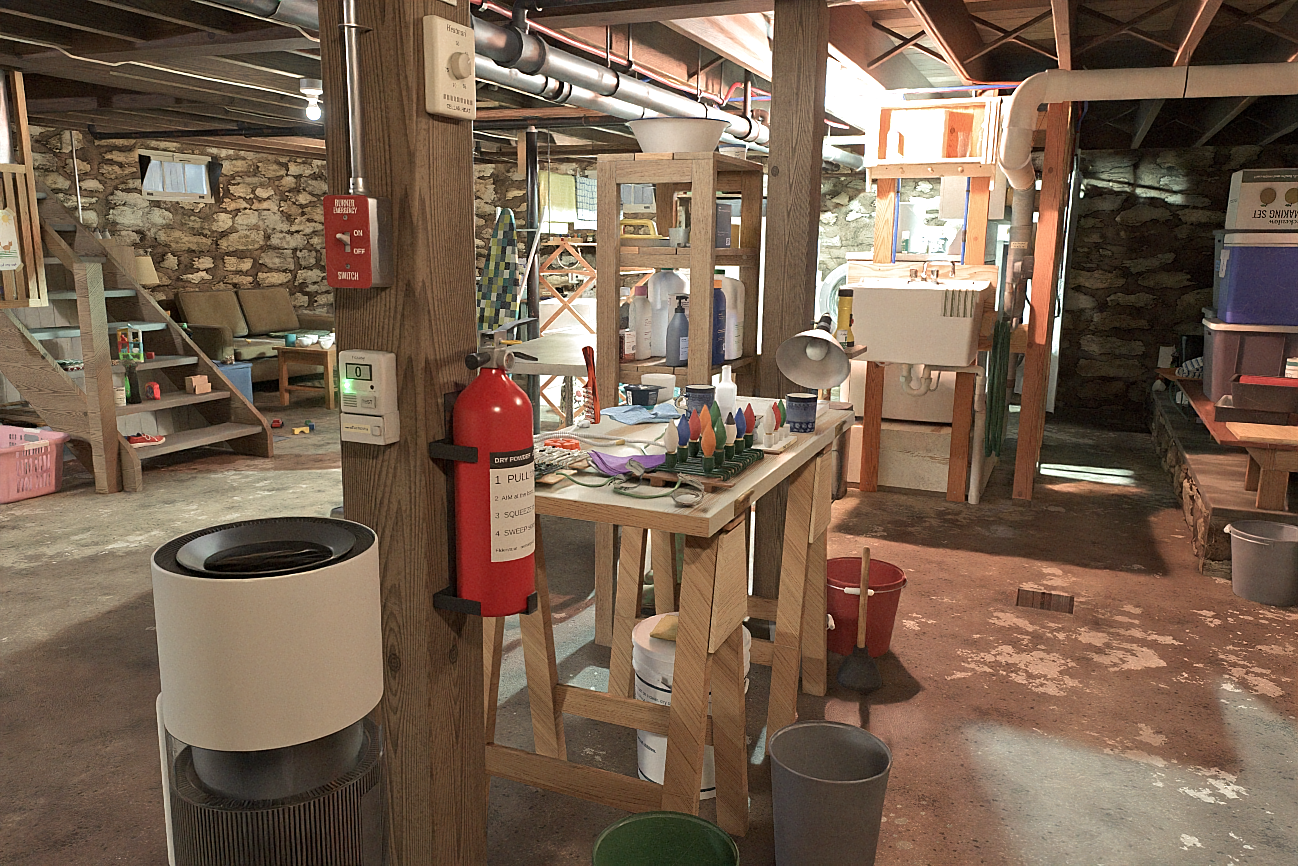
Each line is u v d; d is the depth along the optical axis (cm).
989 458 535.3
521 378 941.6
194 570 108.8
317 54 416.4
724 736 211.7
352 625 108.5
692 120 285.6
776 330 313.0
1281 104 657.5
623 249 298.9
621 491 180.3
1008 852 216.2
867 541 439.2
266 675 103.0
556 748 233.6
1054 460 611.2
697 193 282.5
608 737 262.8
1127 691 295.1
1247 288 472.5
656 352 325.9
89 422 498.7
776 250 308.5
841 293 314.6
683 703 185.2
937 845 218.1
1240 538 369.9
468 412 127.8
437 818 141.1
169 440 541.3
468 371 137.9
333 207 122.8
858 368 541.7
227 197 878.8
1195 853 217.4
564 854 212.9
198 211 850.3
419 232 124.9
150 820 224.0
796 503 253.2
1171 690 296.4
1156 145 766.3
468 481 129.6
